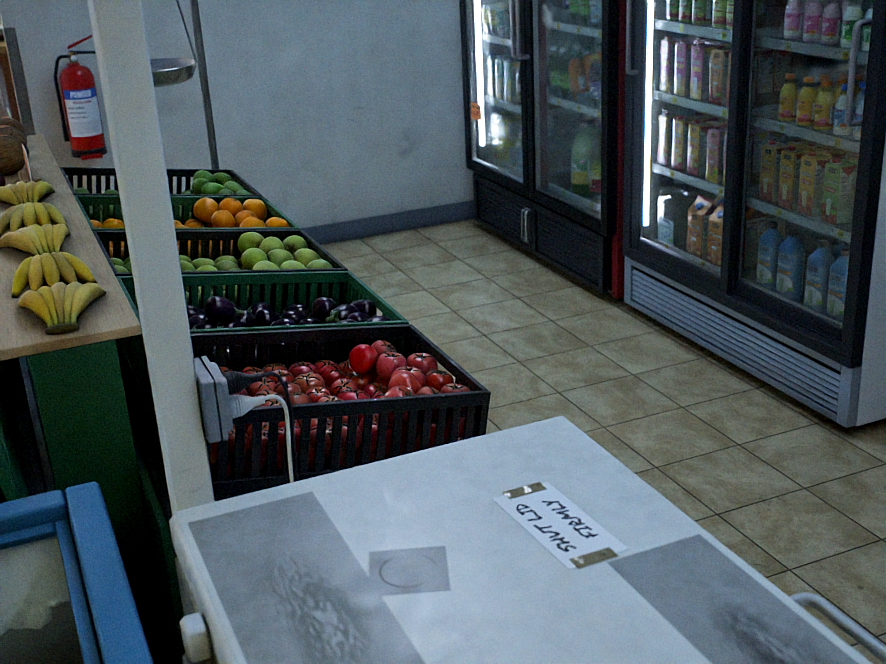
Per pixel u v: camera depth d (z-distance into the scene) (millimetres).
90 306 2025
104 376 1936
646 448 3509
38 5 4768
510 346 4317
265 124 5332
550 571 1397
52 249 2300
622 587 1359
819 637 1255
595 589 1358
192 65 3789
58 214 2500
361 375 2254
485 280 5033
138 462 2067
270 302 2728
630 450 3502
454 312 4682
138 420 2196
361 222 5695
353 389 2188
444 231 5759
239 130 5291
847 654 1227
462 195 5881
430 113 5654
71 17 4835
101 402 1950
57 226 2359
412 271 5197
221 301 2453
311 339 2296
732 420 3657
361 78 5447
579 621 1302
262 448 1922
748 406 3745
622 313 4581
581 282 4949
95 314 1985
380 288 5001
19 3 4736
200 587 1414
